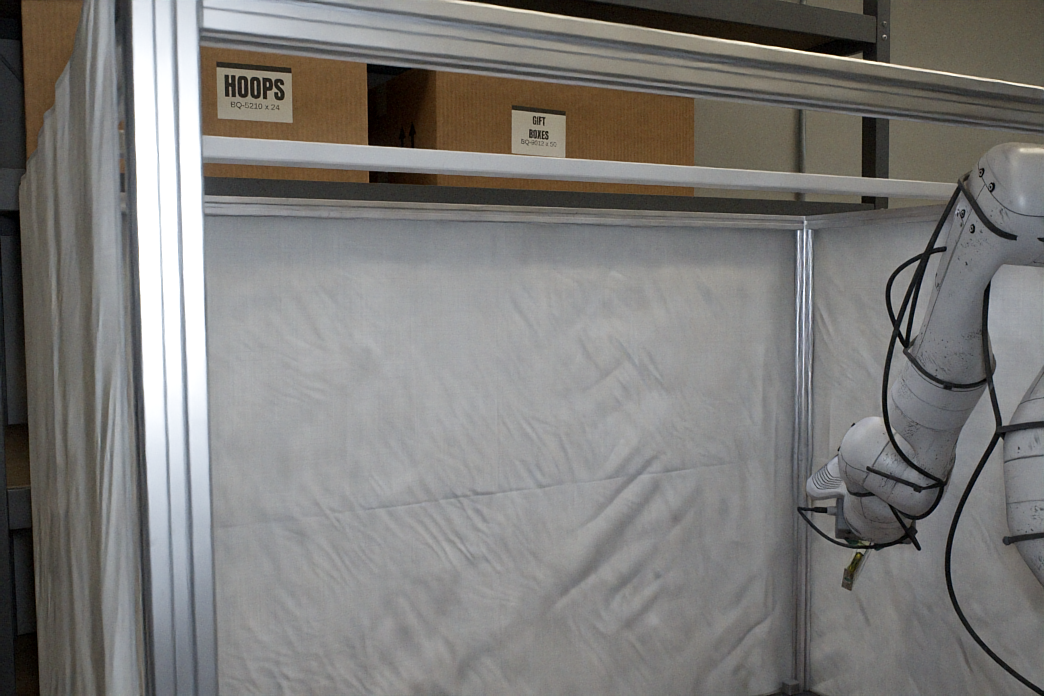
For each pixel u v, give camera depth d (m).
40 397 0.711
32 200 0.703
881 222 1.323
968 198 0.741
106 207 0.297
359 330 1.142
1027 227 0.698
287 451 1.107
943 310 0.794
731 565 1.441
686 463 1.388
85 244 0.360
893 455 0.926
